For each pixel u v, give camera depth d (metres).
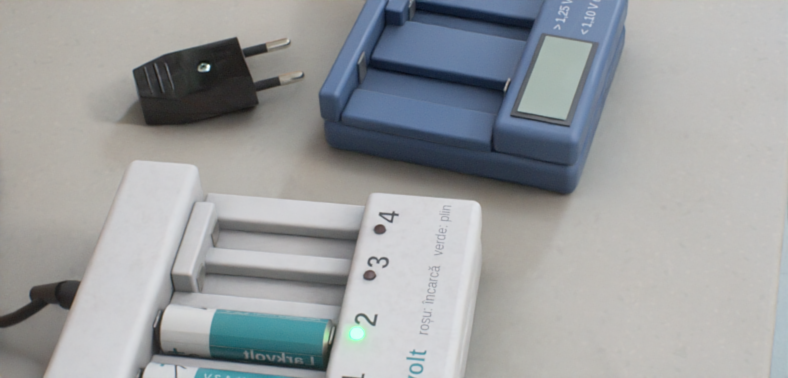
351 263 0.448
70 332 0.418
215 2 0.573
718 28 0.548
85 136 0.525
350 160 0.510
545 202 0.492
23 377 0.453
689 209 0.487
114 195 0.504
